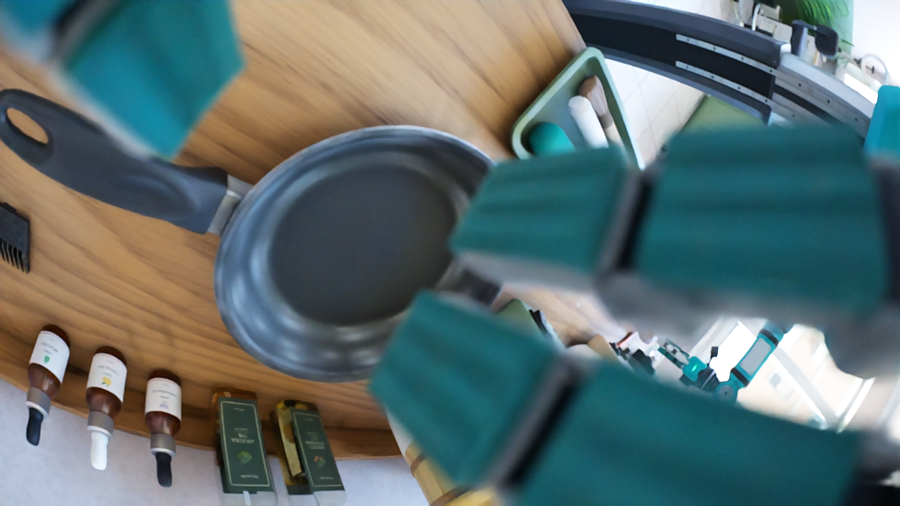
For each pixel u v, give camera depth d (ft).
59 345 0.410
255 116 0.484
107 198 0.300
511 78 0.647
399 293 0.868
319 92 0.512
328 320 0.817
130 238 0.471
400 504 1.097
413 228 0.760
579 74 0.696
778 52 0.813
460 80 0.607
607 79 0.688
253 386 0.864
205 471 0.676
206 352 0.714
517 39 0.593
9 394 0.243
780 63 0.849
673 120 5.629
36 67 0.183
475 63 0.596
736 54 1.084
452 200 0.756
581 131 0.722
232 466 0.604
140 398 0.651
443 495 0.749
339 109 0.546
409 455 0.916
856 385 2.167
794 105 0.893
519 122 0.665
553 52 0.643
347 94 0.536
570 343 1.736
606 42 1.986
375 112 0.579
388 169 0.647
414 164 0.656
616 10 1.709
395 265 0.801
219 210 0.444
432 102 0.614
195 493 0.589
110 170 0.283
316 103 0.521
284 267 0.673
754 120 4.530
